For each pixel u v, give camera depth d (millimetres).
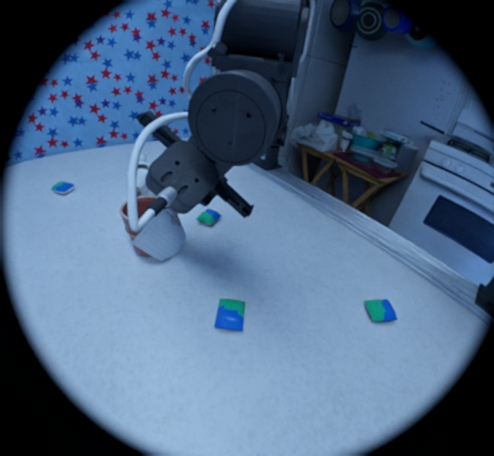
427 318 316
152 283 311
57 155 623
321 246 430
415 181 1197
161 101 753
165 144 254
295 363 247
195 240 397
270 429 190
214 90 135
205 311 287
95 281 296
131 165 135
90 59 552
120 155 668
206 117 146
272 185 626
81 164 588
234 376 228
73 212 412
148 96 717
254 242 414
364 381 235
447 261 1162
